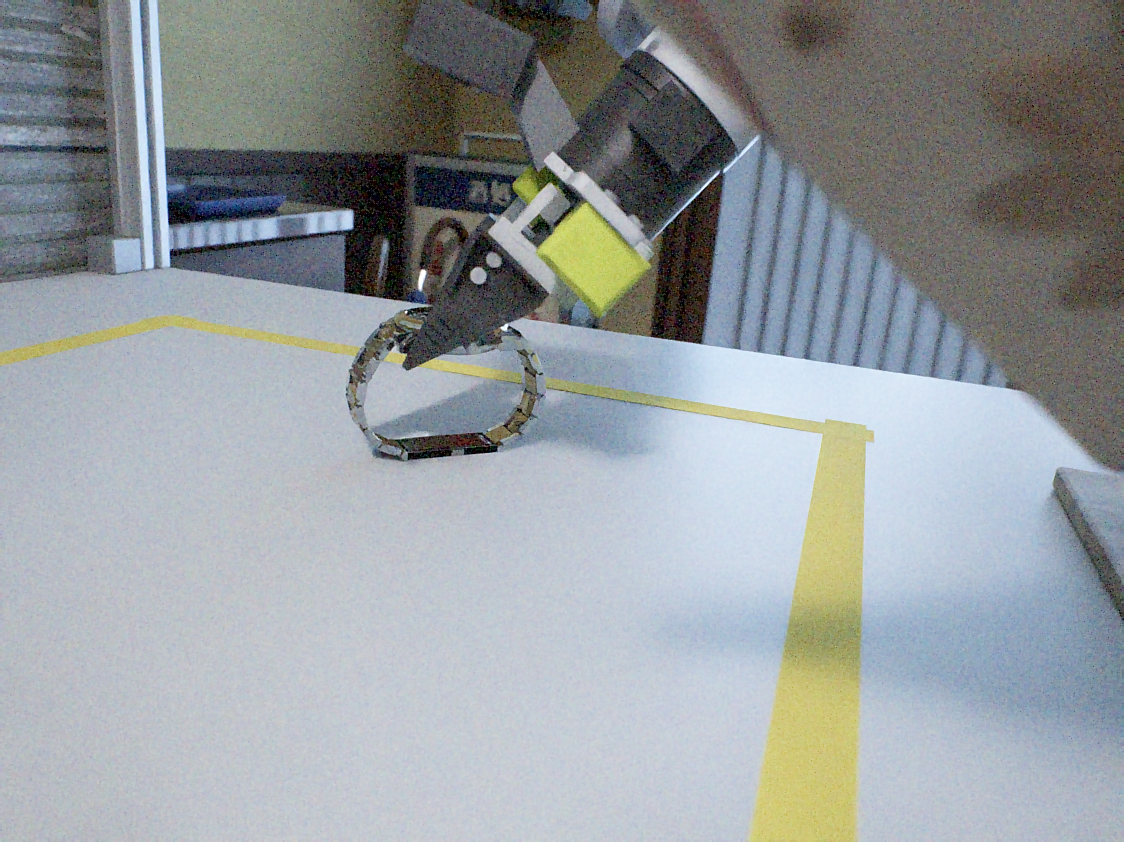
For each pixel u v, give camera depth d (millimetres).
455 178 1984
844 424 471
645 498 352
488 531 312
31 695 207
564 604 267
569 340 612
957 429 480
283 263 1047
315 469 353
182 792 182
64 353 482
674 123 318
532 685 227
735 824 186
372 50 1932
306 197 1806
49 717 201
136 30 683
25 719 199
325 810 180
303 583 267
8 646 225
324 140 1827
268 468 350
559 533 315
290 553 284
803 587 290
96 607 245
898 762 209
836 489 378
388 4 1959
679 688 231
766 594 284
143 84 707
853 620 272
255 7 1573
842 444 438
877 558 316
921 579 303
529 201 366
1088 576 316
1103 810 199
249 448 369
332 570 276
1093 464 440
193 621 243
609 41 357
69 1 658
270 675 222
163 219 742
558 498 345
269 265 1023
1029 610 288
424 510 324
